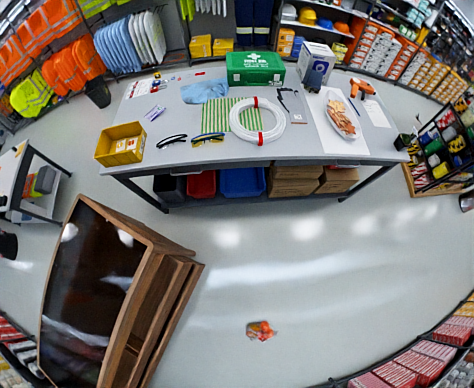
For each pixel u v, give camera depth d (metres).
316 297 1.323
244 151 0.737
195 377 1.111
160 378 1.088
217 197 1.393
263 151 0.737
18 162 0.873
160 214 1.537
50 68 1.335
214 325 1.270
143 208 1.554
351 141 0.754
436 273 1.284
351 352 1.138
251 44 2.194
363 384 0.812
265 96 0.834
